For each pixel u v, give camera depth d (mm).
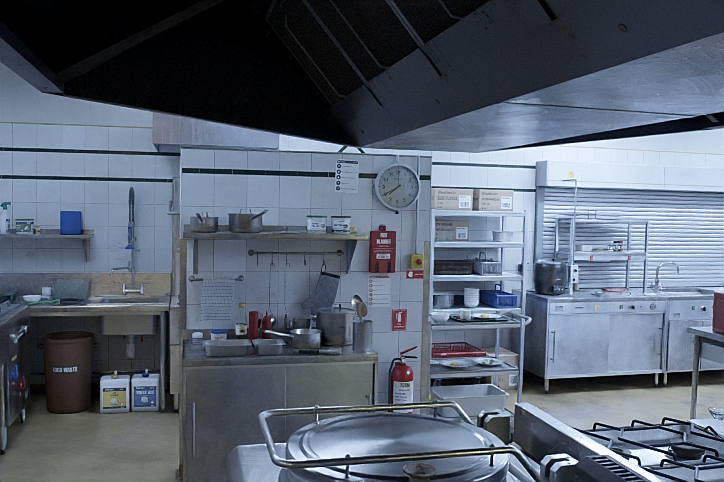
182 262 4263
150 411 5706
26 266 6036
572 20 1032
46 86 2244
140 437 5063
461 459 1922
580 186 7020
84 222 6133
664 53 948
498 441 2092
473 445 2040
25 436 4995
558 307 6453
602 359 6603
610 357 6650
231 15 2506
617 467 1707
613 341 6648
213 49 2498
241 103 2532
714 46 896
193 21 2476
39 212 6038
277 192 4380
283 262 4414
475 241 6649
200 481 3772
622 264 7400
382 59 1790
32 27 2189
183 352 3889
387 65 1791
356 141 2586
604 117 1619
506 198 6598
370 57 1852
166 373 6279
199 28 2482
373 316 4575
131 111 6183
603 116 1603
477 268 6755
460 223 6666
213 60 2500
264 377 3825
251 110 2542
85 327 6182
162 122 5375
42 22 2279
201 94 2497
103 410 5599
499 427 2340
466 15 1289
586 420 5697
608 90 1251
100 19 2400
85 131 6092
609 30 986
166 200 6291
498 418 2337
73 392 5565
